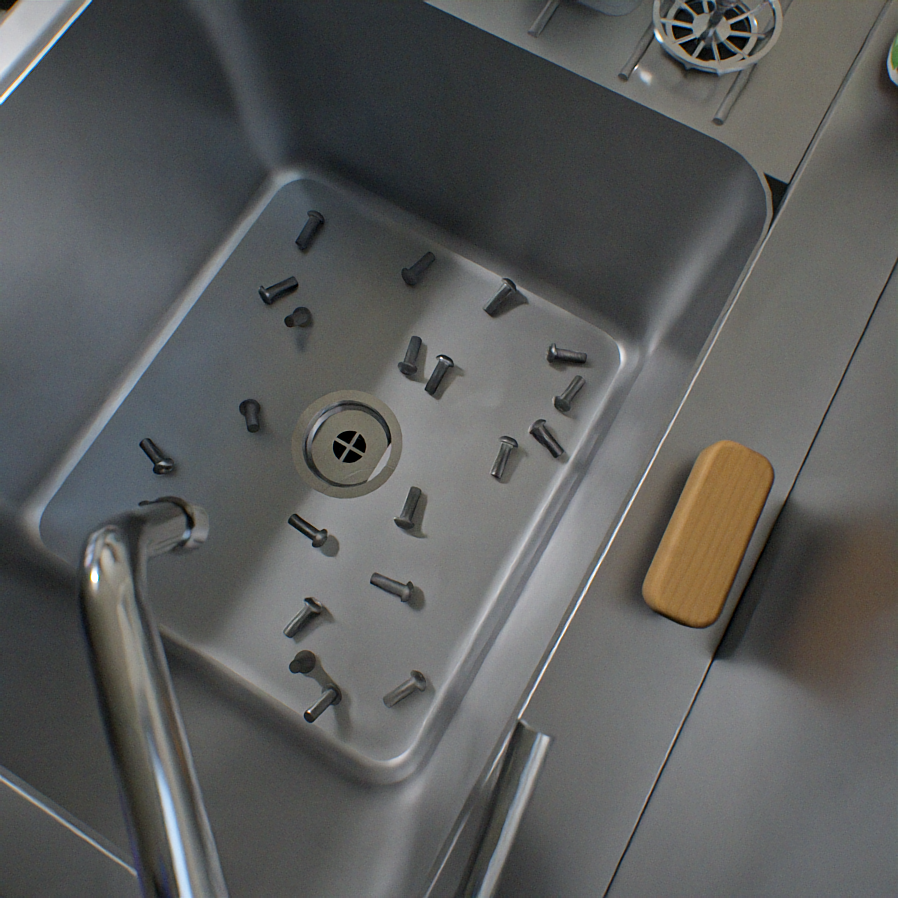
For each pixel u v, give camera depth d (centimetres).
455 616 58.8
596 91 40.6
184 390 64.2
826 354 35.5
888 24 40.8
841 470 29.7
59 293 51.4
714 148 39.7
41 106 42.2
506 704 33.9
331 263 67.5
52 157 44.8
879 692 19.9
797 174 38.6
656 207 47.2
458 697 55.1
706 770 26.9
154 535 22.4
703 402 34.9
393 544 60.5
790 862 19.6
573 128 44.5
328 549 60.4
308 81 56.5
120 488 61.8
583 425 62.7
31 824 30.1
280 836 38.9
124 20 44.4
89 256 52.3
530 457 62.4
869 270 36.7
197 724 47.0
